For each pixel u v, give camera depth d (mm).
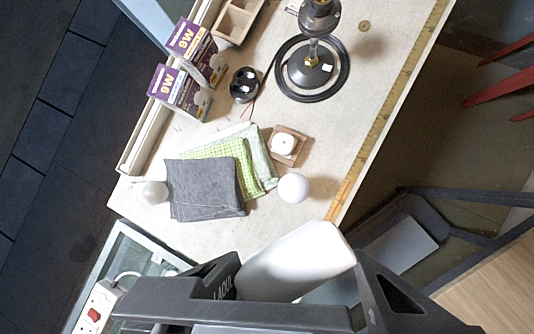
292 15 440
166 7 658
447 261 1134
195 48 346
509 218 1081
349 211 1236
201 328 65
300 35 431
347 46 416
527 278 440
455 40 1134
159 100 367
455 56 1181
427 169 1175
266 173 382
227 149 398
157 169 477
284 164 411
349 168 403
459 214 1136
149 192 414
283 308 64
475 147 1139
